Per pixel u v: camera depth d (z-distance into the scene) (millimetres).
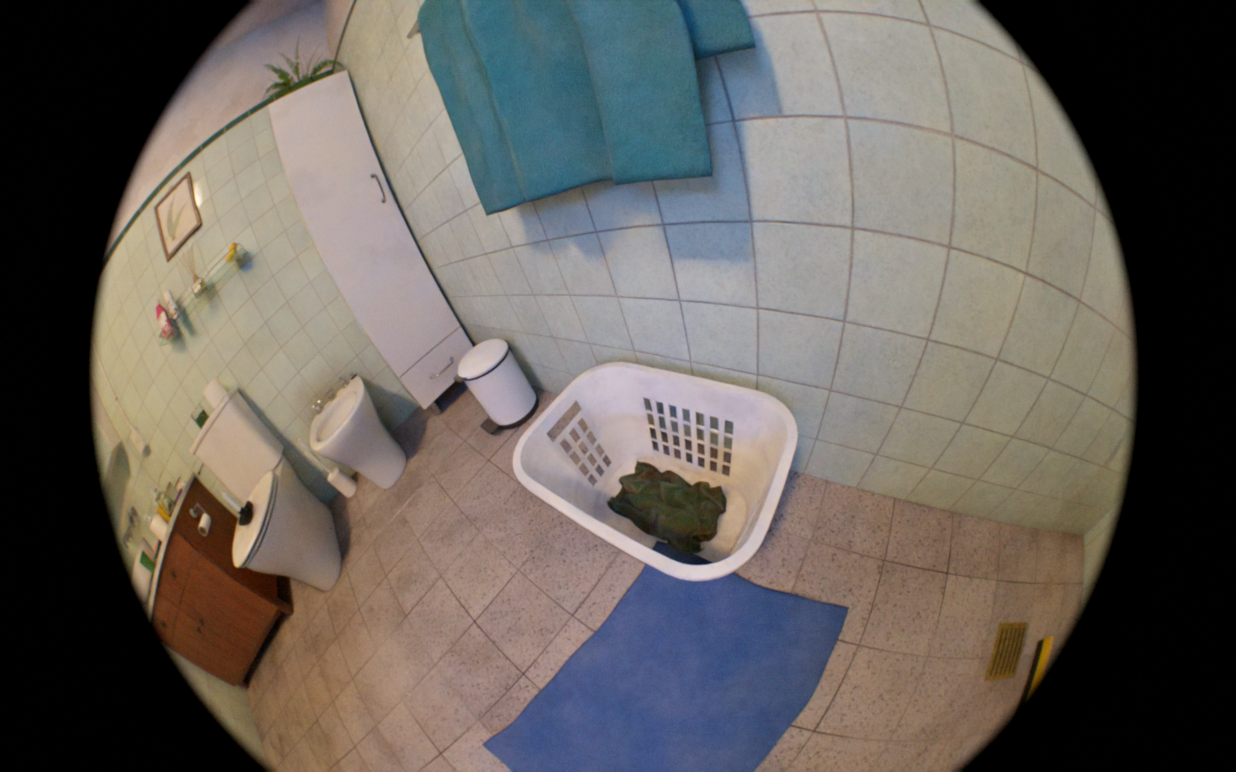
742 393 539
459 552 750
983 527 289
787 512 602
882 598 352
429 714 340
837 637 337
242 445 577
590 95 300
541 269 729
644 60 214
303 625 501
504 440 1079
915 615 276
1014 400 189
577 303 740
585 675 432
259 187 492
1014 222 95
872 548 445
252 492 553
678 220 445
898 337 328
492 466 994
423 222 916
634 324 675
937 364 296
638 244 523
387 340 1036
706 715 311
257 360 713
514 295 886
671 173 303
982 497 296
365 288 911
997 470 250
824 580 449
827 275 356
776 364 517
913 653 214
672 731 299
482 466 1008
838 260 330
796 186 302
